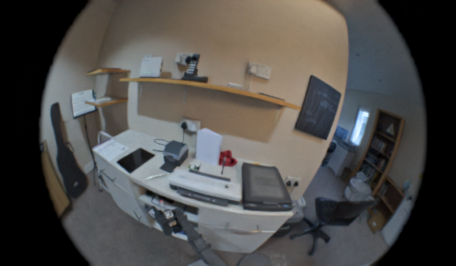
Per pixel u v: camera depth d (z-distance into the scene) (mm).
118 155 548
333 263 392
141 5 479
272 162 944
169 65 736
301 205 1162
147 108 850
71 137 465
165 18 589
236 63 725
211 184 527
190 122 836
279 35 632
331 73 678
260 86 766
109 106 851
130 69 735
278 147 900
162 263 443
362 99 1955
